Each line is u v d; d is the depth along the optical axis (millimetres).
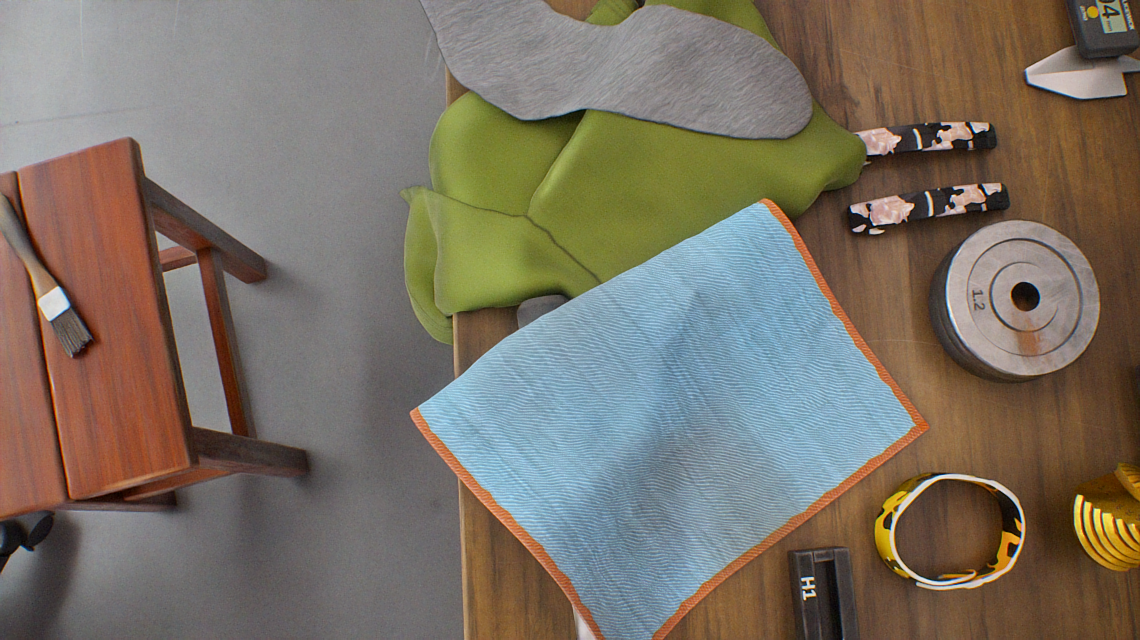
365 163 1413
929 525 479
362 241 1393
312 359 1364
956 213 492
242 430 1144
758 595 475
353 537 1319
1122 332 494
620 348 462
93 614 1307
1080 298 471
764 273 476
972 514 480
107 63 1452
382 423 1346
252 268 1323
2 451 898
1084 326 467
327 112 1429
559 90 512
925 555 477
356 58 1443
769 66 494
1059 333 469
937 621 471
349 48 1446
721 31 487
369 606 1302
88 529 1328
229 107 1434
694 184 486
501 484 453
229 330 1176
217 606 1306
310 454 1340
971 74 521
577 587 446
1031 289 476
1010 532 468
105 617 1306
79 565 1319
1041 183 509
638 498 479
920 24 527
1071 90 514
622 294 466
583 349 459
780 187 482
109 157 948
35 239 934
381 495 1328
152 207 1017
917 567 476
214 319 1168
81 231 935
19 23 1469
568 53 516
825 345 492
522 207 502
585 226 493
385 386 1355
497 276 490
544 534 442
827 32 527
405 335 1367
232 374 1156
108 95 1443
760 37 496
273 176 1413
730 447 487
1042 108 517
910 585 474
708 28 485
